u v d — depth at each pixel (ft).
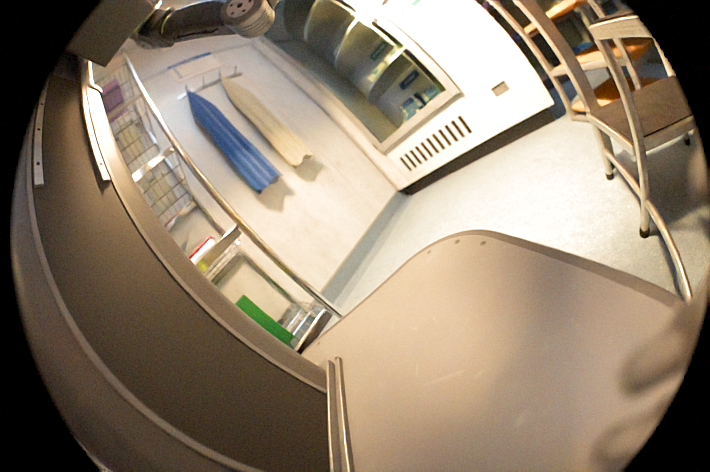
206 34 0.638
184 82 2.485
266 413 0.360
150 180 1.372
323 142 4.170
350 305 2.966
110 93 0.869
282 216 3.279
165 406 0.173
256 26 0.721
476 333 0.476
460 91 2.675
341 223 3.909
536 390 0.237
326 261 3.532
